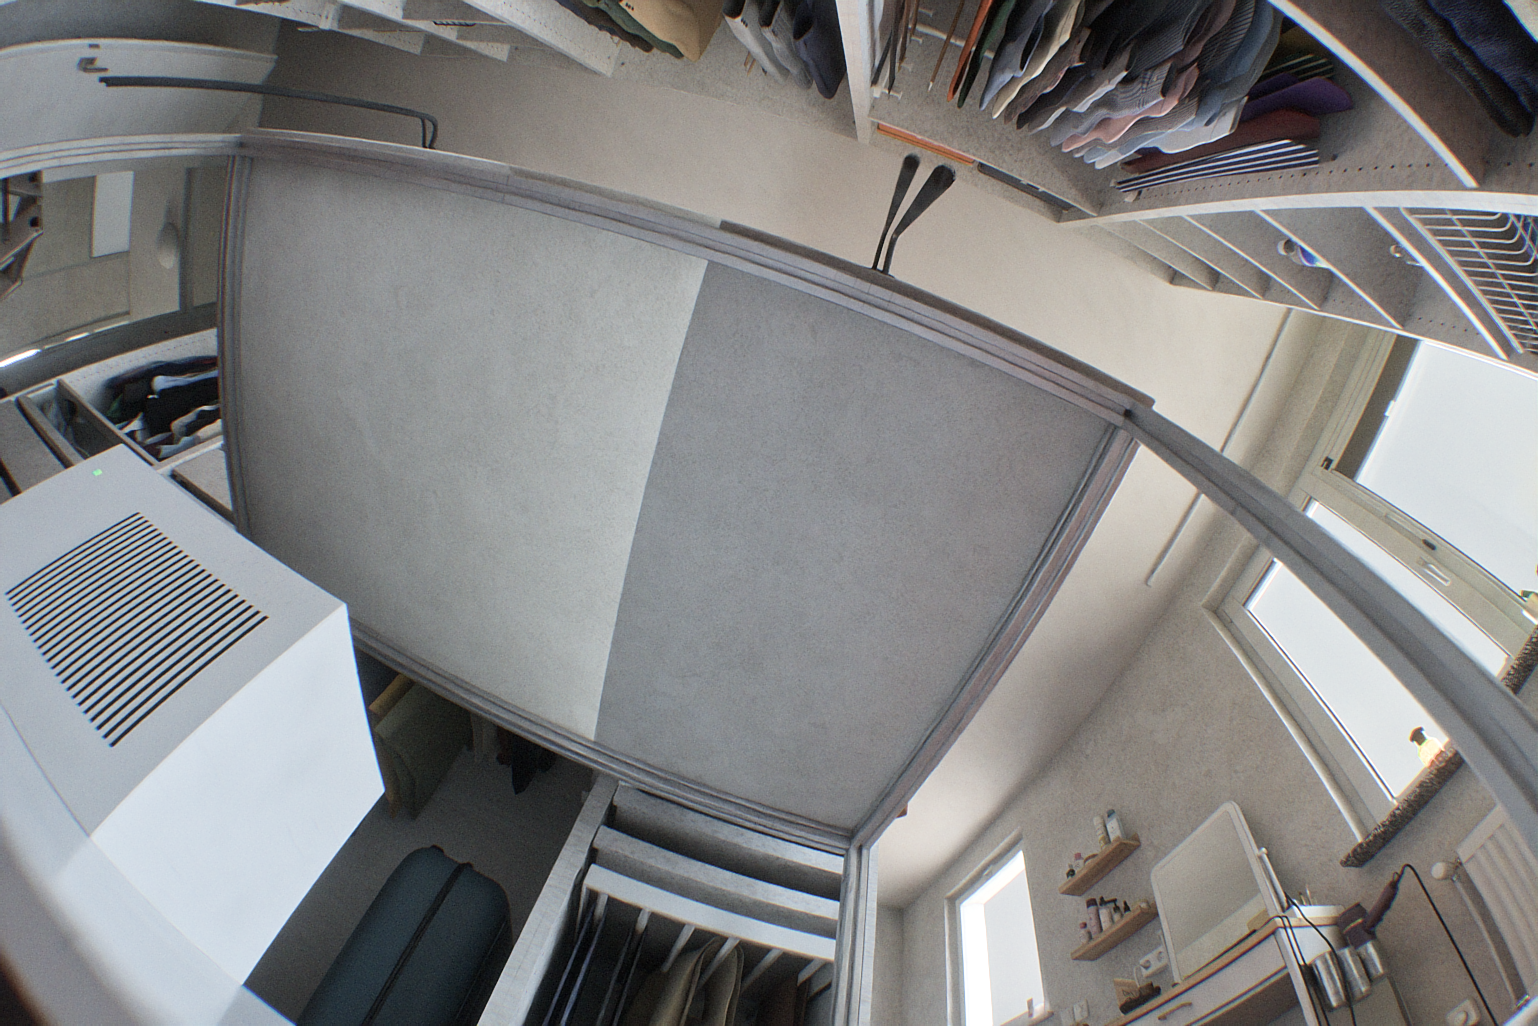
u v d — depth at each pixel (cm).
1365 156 45.0
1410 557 120.5
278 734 31.1
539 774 139.5
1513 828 49.9
